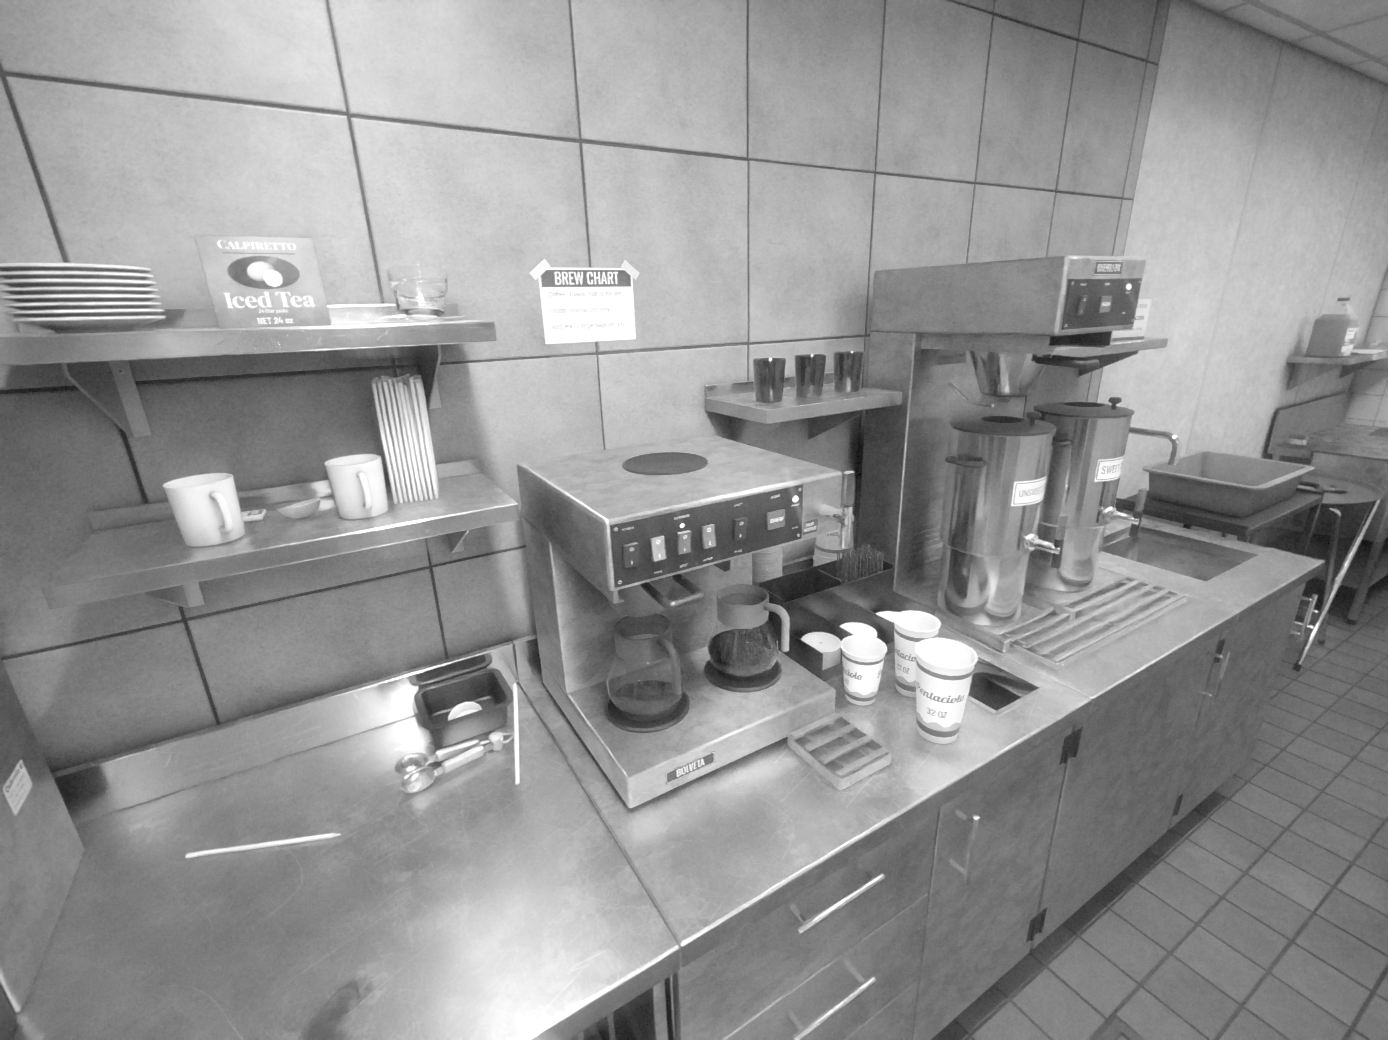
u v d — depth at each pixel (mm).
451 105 1114
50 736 1054
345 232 1082
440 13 1073
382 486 1039
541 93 1183
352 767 1185
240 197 1000
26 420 941
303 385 1108
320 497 1151
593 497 1000
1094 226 2188
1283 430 3543
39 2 847
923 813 1081
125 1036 756
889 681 1402
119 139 916
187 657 1124
